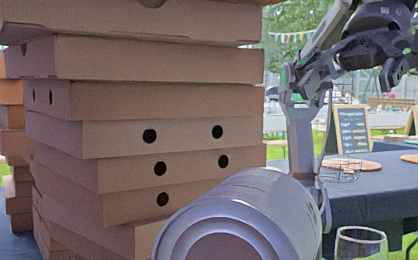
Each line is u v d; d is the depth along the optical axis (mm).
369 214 1705
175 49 508
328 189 1768
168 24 458
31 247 1103
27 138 827
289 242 270
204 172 608
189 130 573
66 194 637
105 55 464
